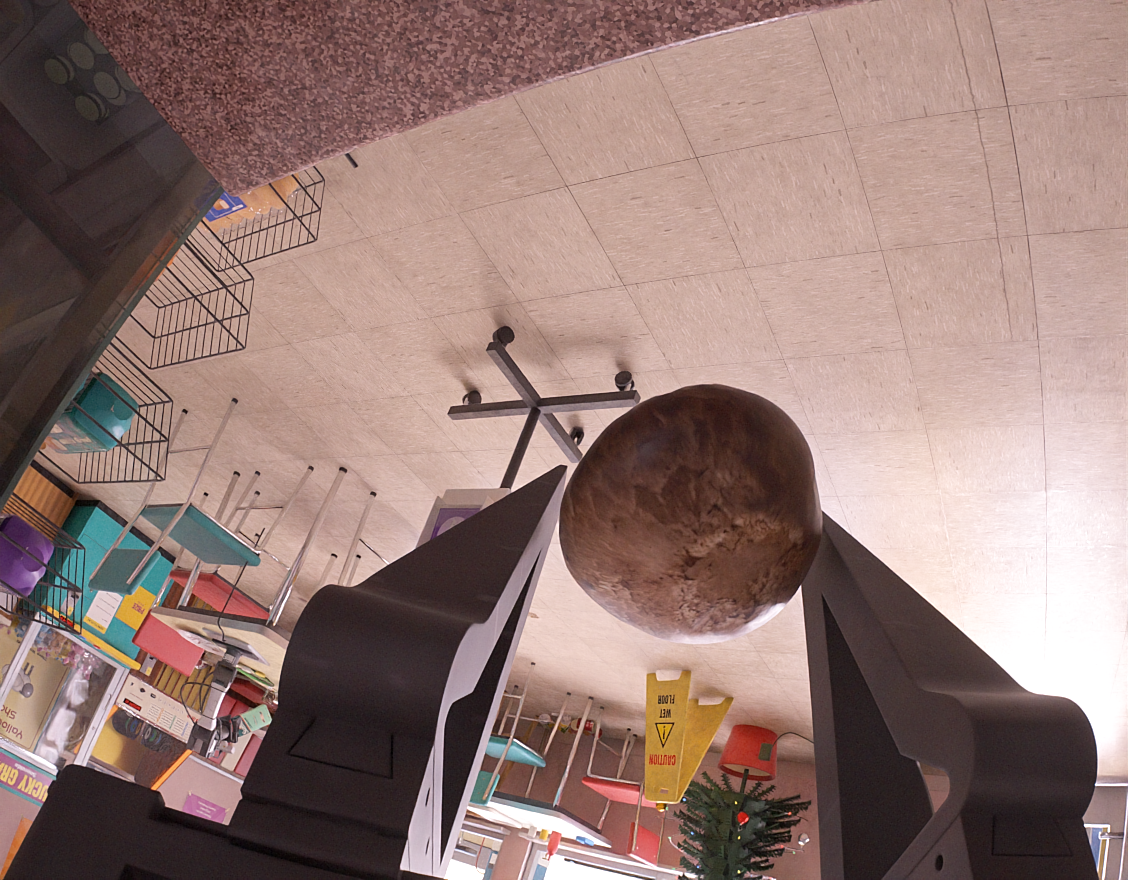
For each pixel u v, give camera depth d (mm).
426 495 3182
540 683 4847
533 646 4306
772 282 1787
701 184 1626
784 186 1566
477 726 129
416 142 1744
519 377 2213
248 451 3358
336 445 3062
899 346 1820
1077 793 89
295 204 1821
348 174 1880
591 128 1589
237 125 521
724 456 127
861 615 129
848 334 1842
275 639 2829
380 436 2901
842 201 1551
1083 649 2695
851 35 1257
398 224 1980
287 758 87
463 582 117
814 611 150
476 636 104
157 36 467
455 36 423
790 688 3771
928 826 97
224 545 2952
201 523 2850
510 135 1660
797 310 1832
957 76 1248
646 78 1457
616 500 129
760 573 134
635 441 130
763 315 1879
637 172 1649
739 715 4309
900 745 109
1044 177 1341
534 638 4194
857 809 124
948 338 1750
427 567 119
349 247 2102
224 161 554
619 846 4979
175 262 2377
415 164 1799
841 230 1610
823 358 1933
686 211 1696
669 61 1412
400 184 1864
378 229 2014
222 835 82
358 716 92
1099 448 1859
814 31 1274
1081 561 2266
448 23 417
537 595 3692
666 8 376
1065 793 89
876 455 2171
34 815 4631
